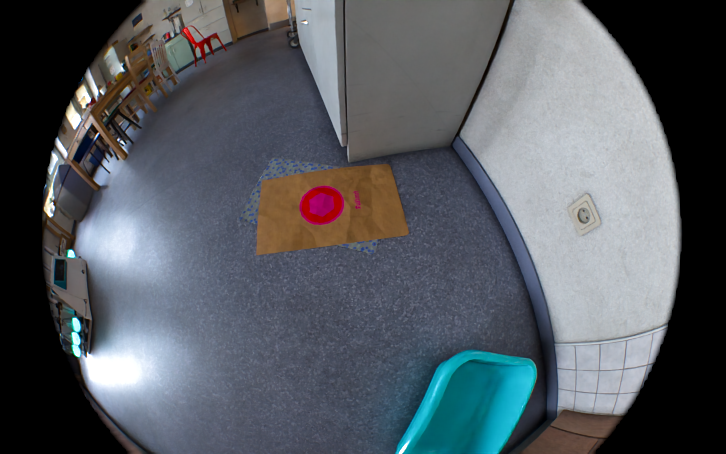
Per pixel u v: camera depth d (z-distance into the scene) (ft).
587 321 0.785
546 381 1.123
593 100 0.391
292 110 2.511
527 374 0.930
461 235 1.804
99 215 1.791
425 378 1.310
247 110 2.586
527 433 0.845
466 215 1.892
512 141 1.381
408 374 1.329
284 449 0.954
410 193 1.963
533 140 1.141
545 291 1.356
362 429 1.115
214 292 1.515
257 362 1.312
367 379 1.313
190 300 1.456
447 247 1.754
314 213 1.840
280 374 1.290
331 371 1.331
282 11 5.690
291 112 2.490
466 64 1.139
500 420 0.850
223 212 1.837
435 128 1.904
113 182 2.184
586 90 0.404
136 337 1.129
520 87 0.994
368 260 1.693
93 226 1.658
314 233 1.764
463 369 1.310
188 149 2.284
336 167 2.059
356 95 1.326
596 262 0.745
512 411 0.817
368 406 1.213
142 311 1.296
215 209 1.850
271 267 1.641
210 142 2.304
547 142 1.005
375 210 1.867
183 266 1.583
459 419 1.104
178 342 1.260
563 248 1.105
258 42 5.235
